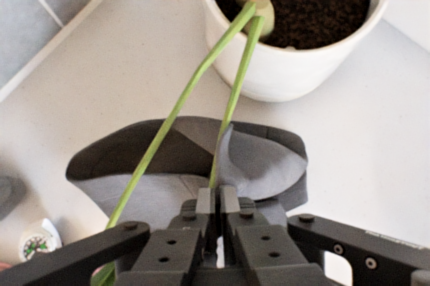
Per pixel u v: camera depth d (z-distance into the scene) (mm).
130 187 174
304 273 65
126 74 384
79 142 370
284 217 345
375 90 380
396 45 389
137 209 316
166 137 343
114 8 399
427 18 357
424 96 378
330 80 382
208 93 380
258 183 197
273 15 255
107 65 386
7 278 83
